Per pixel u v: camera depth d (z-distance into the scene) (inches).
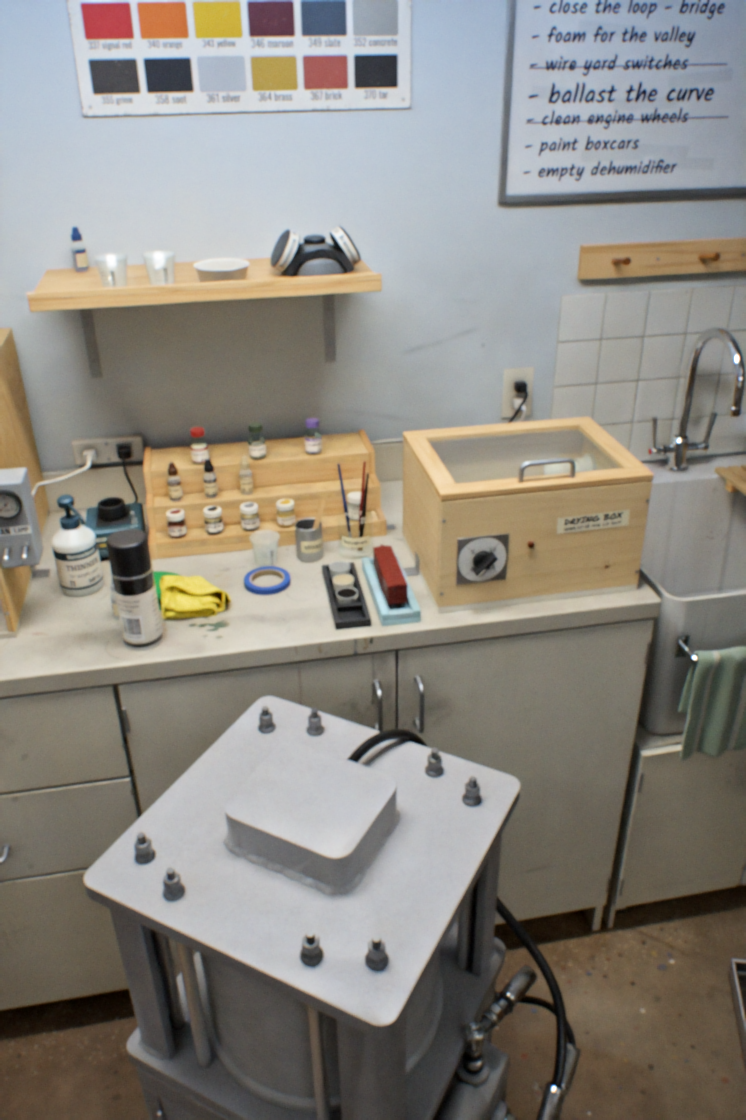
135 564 55.34
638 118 70.14
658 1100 67.65
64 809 61.84
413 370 77.04
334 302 72.96
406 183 69.58
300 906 43.29
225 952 41.12
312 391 76.22
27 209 65.39
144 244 68.08
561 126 69.34
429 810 48.65
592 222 73.83
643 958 78.37
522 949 79.34
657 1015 73.68
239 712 60.71
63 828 62.63
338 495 71.70
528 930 81.06
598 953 78.87
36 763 59.53
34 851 63.13
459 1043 51.72
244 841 45.65
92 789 61.47
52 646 58.85
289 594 64.16
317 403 76.82
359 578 65.98
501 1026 73.06
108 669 56.98
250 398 75.48
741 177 73.96
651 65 68.42
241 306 71.69
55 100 62.43
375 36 64.16
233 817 45.26
